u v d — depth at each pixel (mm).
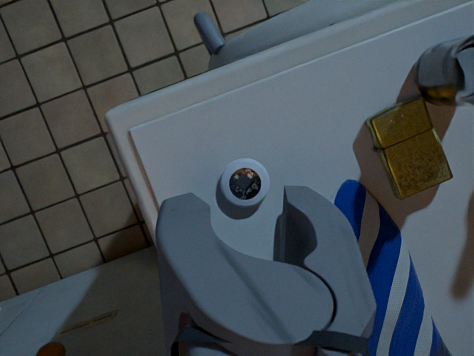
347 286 200
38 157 1184
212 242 223
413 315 361
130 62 1161
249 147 348
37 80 1158
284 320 185
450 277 368
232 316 187
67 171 1191
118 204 1207
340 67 342
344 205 349
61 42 1148
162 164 347
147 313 753
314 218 241
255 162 343
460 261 366
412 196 358
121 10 1143
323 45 343
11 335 889
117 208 1208
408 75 345
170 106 344
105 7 1142
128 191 1203
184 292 202
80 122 1175
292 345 178
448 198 359
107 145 1187
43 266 1221
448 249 364
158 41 1157
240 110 344
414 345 365
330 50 343
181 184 349
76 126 1176
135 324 728
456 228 362
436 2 342
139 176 350
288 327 182
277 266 210
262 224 356
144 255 1096
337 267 210
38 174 1189
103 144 1185
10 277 1222
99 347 694
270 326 183
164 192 349
